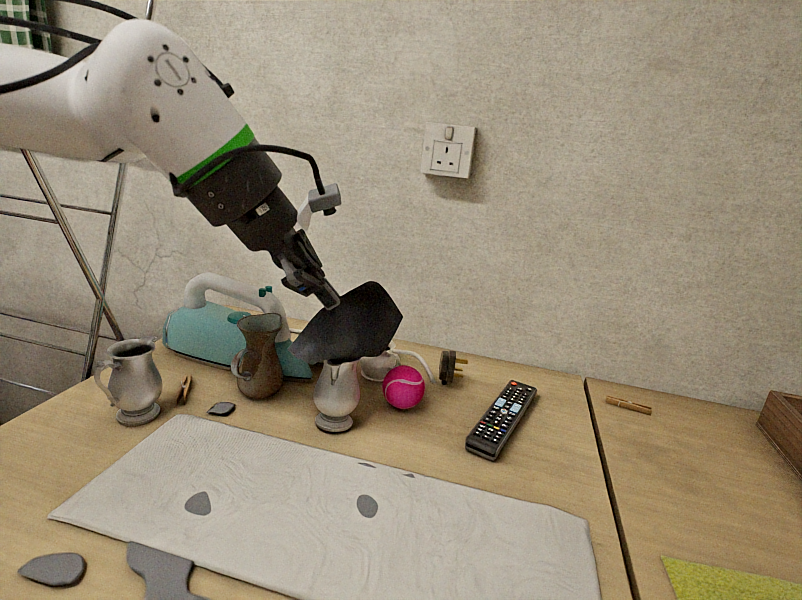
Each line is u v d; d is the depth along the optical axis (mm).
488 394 807
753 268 789
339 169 913
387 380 720
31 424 618
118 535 466
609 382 893
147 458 570
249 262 1027
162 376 758
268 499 530
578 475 632
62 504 499
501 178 844
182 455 582
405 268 942
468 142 805
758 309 806
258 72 894
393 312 690
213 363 799
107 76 418
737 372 846
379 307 666
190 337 804
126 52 410
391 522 517
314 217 957
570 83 772
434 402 766
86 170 1059
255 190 496
